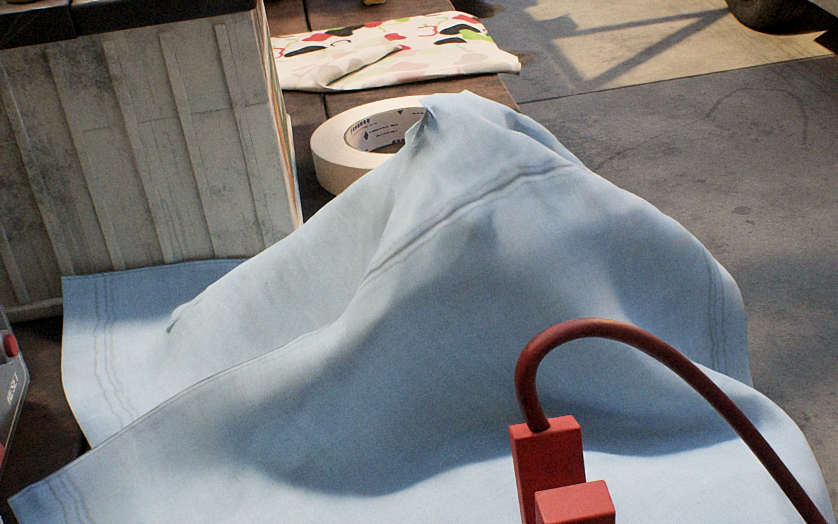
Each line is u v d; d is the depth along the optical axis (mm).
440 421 465
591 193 439
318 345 434
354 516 442
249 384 448
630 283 464
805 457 453
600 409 460
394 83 878
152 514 452
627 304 464
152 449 462
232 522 448
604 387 443
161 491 458
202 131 578
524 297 426
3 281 605
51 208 586
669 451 455
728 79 3065
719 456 445
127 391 541
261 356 450
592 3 3820
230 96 568
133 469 461
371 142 771
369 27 1024
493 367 454
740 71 3108
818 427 1742
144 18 541
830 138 2660
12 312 611
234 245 614
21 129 561
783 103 2876
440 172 422
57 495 456
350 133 748
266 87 571
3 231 588
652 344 303
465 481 432
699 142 2724
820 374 1860
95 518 452
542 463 301
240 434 455
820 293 2075
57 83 552
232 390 451
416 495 438
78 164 578
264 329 520
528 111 3026
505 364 448
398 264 420
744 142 2695
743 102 2912
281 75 909
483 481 428
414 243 418
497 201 421
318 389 435
